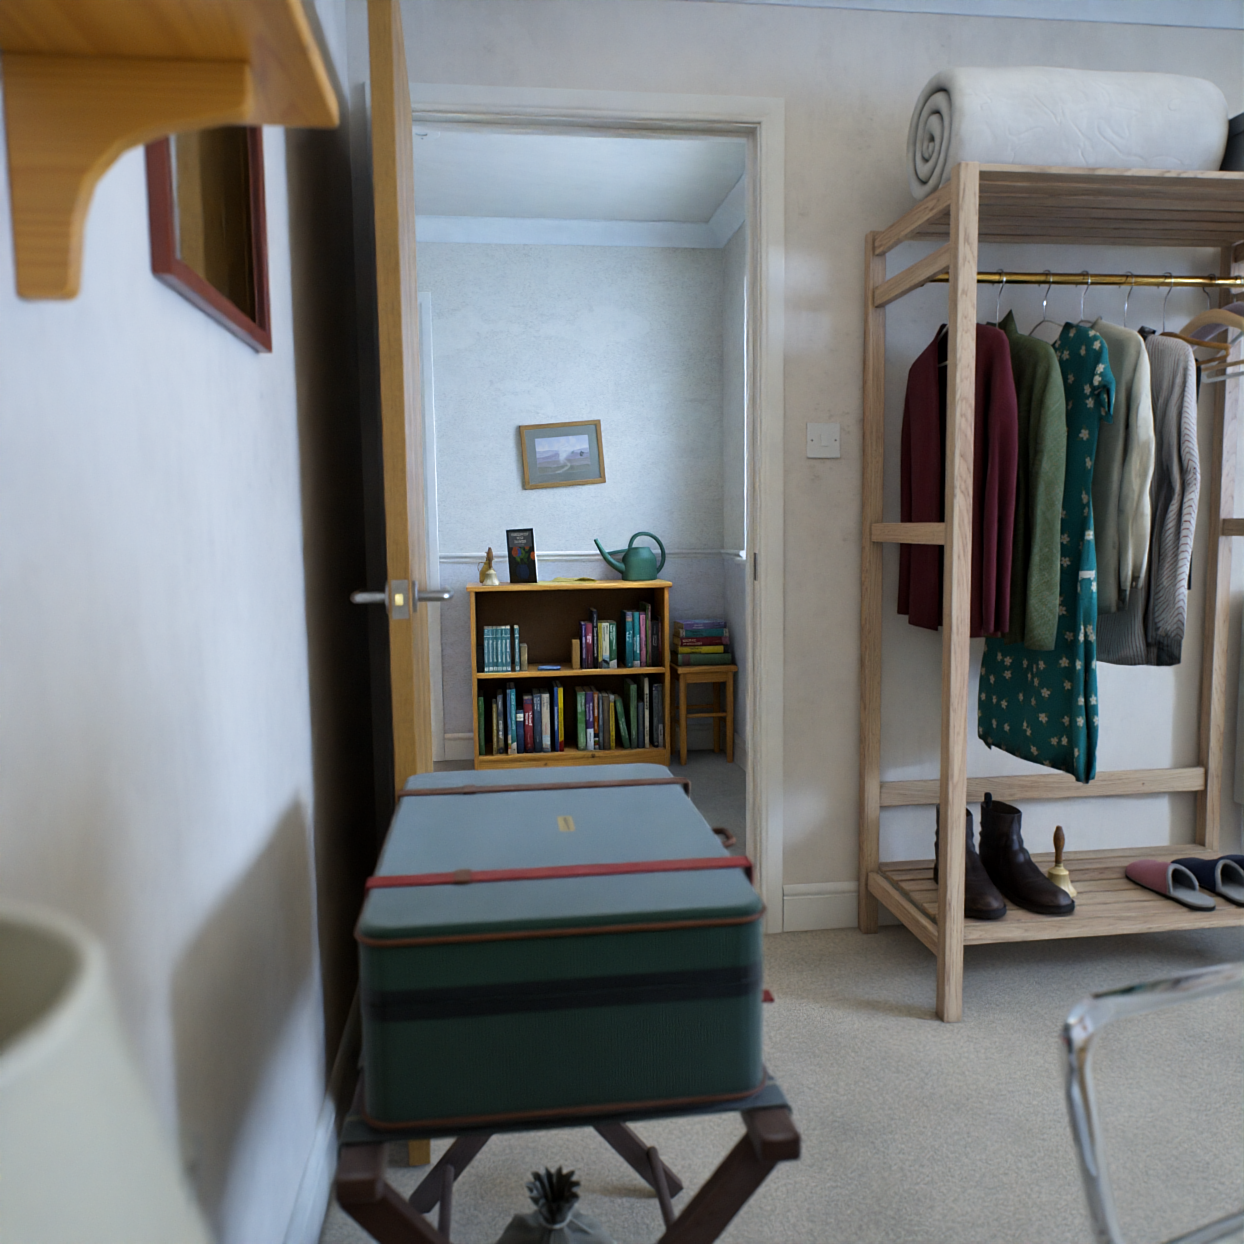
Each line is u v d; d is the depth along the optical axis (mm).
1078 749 2122
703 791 3934
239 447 1195
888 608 2544
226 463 1134
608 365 4446
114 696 783
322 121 736
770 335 2422
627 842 1130
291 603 1479
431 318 4331
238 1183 1106
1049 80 2071
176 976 914
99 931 742
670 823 1199
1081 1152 757
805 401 2466
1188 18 2484
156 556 889
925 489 2346
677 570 4573
